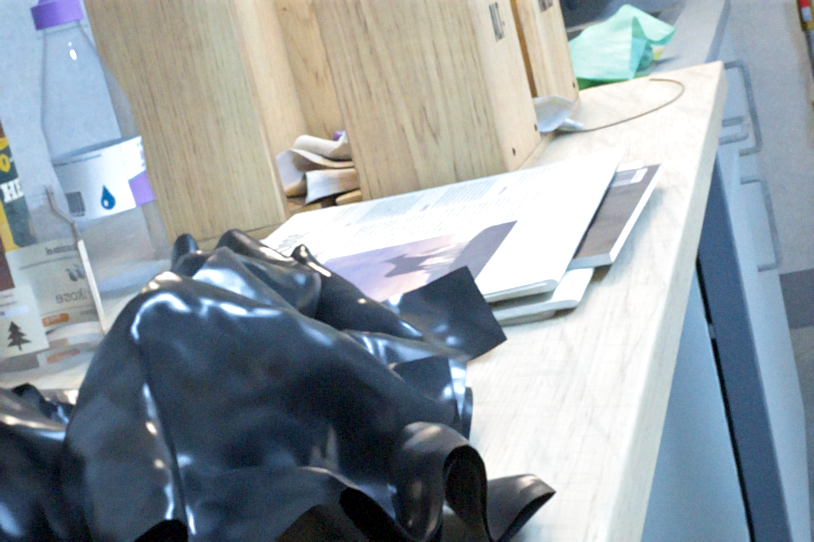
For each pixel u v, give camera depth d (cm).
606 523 42.4
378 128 101.7
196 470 43.3
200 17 102.7
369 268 78.2
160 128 105.6
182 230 107.3
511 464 48.9
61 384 76.8
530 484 42.9
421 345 52.9
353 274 77.7
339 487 40.3
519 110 107.2
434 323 62.1
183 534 39.3
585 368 57.1
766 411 146.2
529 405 54.4
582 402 53.3
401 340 52.9
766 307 208.4
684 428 162.0
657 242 74.7
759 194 248.2
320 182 105.5
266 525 41.1
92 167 95.6
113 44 104.8
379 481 47.3
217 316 43.9
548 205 82.4
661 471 164.0
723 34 211.7
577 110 132.6
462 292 62.9
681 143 101.9
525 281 65.8
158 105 105.2
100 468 40.3
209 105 104.3
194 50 103.4
